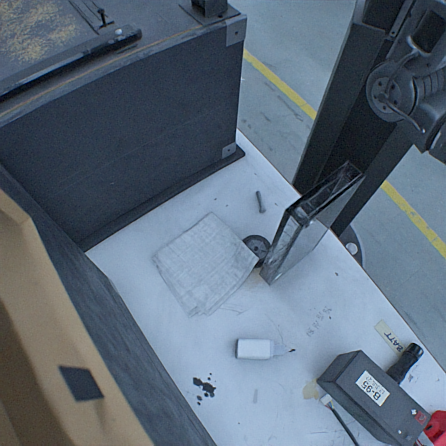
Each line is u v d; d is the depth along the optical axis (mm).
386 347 548
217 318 561
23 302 239
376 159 750
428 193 1627
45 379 220
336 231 1121
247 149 692
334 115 680
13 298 240
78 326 225
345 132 712
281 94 1844
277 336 552
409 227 1546
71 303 231
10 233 260
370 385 436
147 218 625
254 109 1789
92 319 262
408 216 1569
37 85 337
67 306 230
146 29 377
